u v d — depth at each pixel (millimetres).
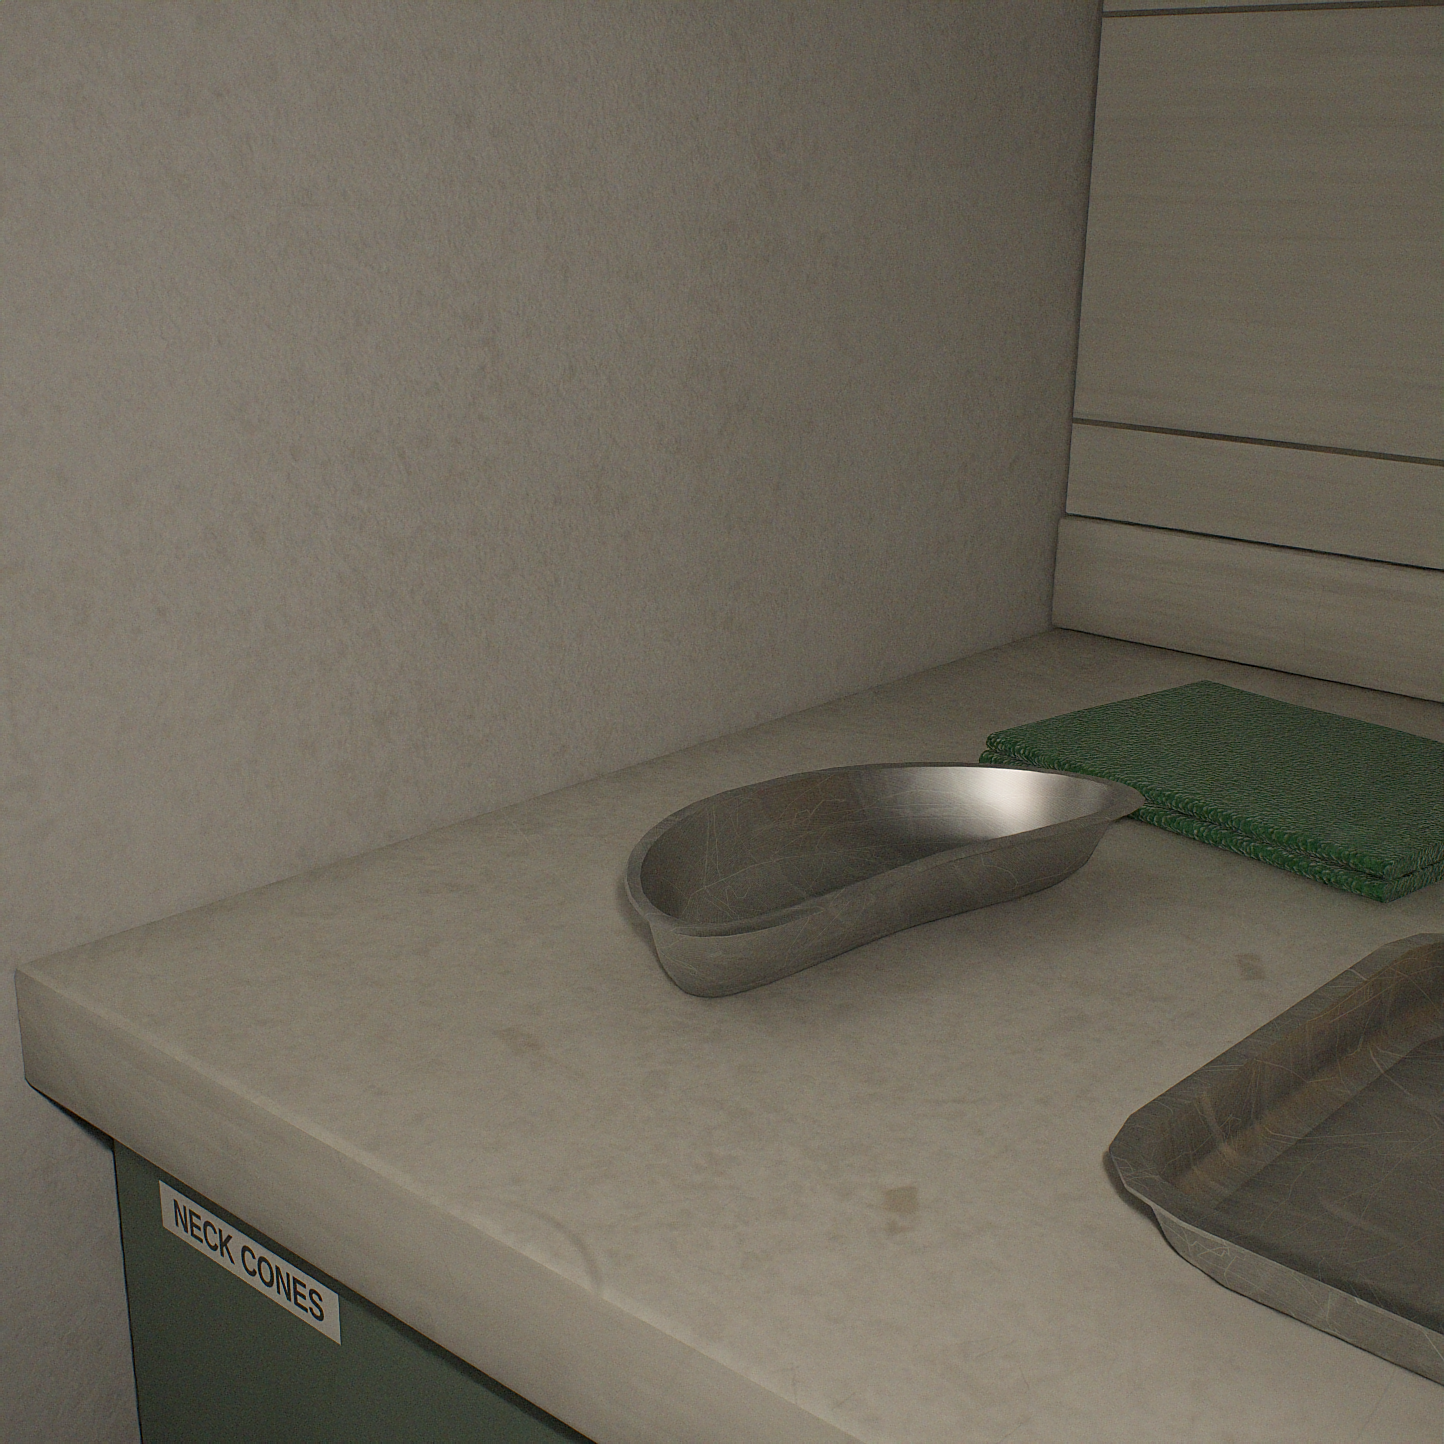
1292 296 840
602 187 641
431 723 631
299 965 522
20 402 488
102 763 532
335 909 563
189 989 505
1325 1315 355
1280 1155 429
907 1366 350
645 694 716
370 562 595
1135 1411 338
